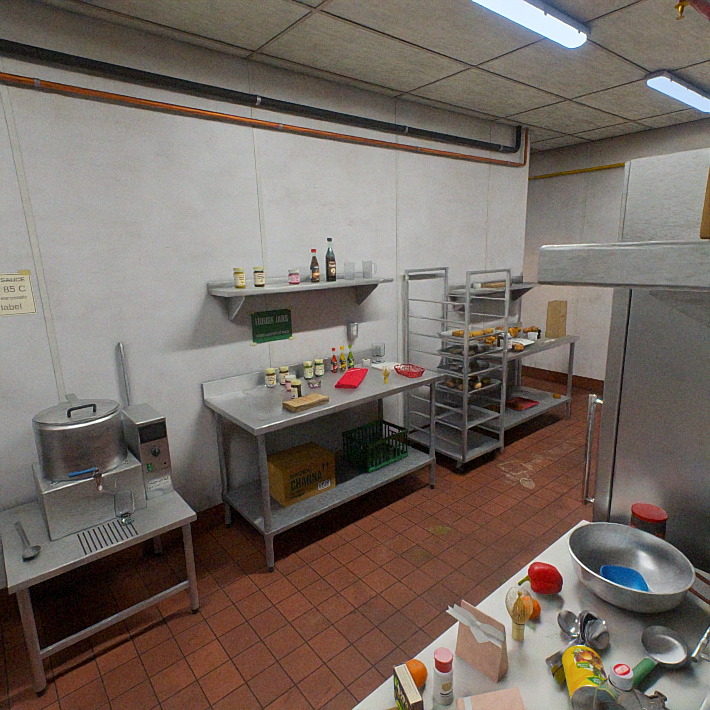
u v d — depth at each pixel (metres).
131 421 2.381
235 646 2.192
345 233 3.448
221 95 2.663
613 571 1.255
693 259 0.284
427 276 4.091
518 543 2.876
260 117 2.898
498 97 3.637
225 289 2.781
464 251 4.363
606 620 1.135
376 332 3.801
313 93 3.107
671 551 1.237
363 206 3.518
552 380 6.172
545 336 4.679
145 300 2.630
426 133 3.714
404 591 2.501
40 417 2.134
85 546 2.049
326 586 2.552
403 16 2.330
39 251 2.292
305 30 2.448
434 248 4.093
